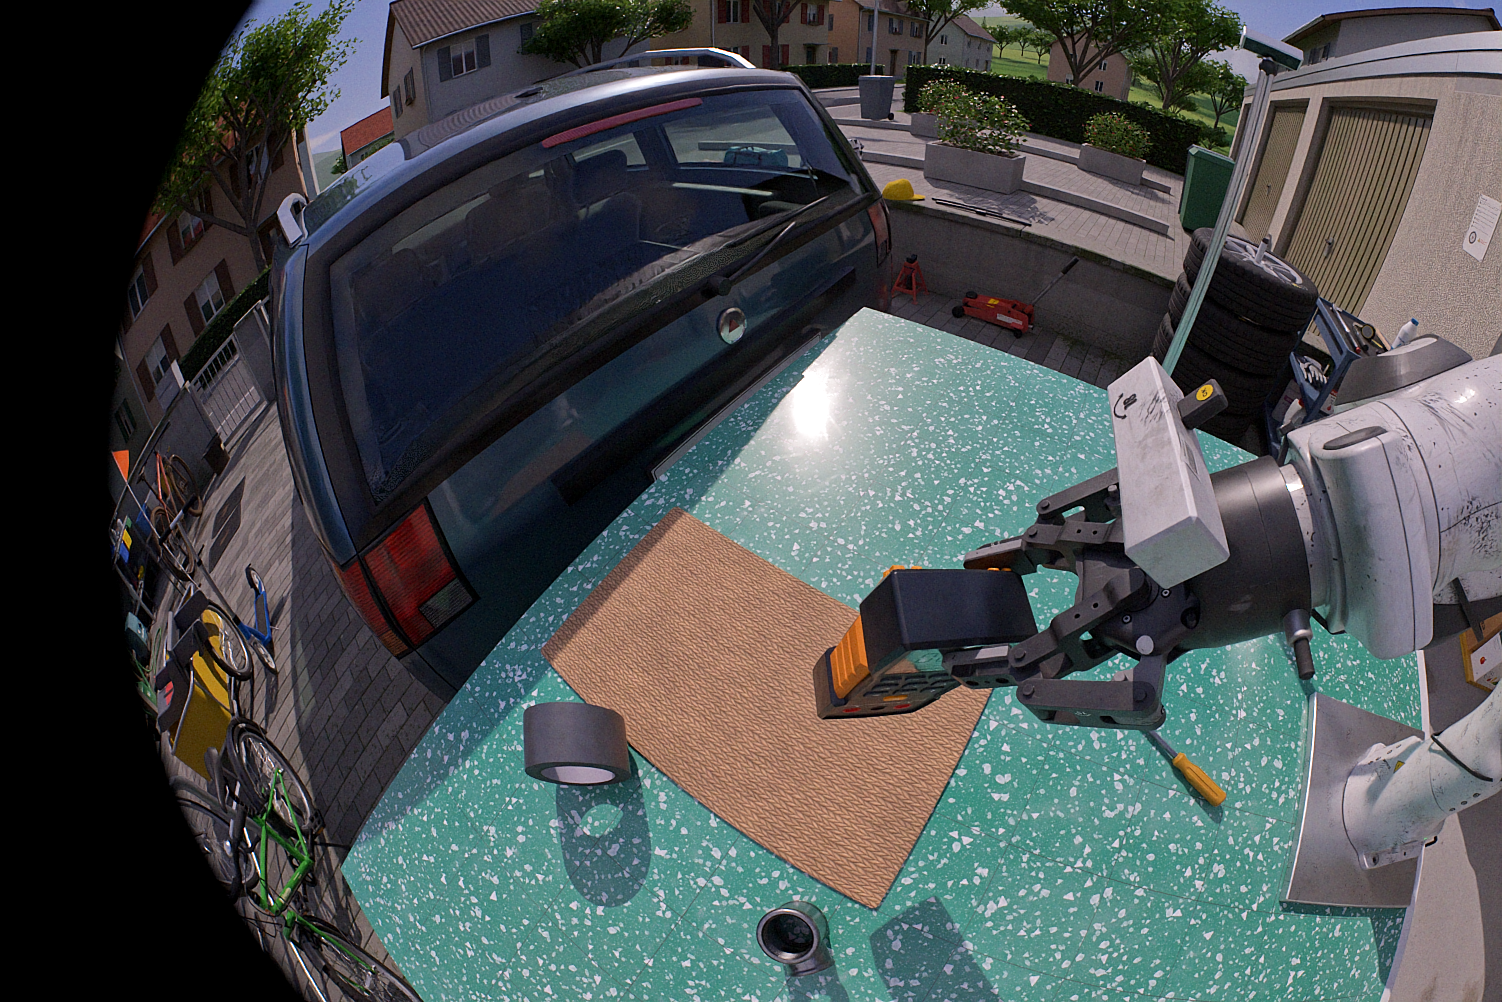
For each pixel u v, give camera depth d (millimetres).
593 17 9831
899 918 333
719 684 482
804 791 414
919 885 358
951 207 2654
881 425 797
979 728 477
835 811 403
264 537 1092
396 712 918
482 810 317
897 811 408
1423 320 1364
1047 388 904
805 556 615
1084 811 412
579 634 494
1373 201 2049
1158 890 341
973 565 271
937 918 334
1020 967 295
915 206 2651
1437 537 102
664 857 344
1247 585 150
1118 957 293
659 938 281
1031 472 747
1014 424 823
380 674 981
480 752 363
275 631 822
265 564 997
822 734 458
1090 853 379
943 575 234
